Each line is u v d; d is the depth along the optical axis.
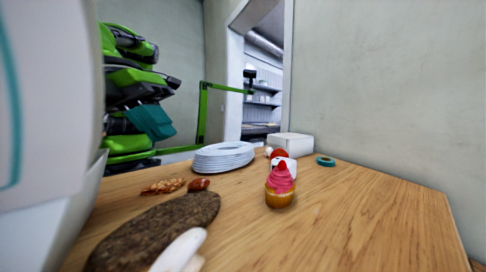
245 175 0.377
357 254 0.190
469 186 0.372
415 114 0.426
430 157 0.406
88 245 0.221
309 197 0.288
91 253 0.194
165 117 0.313
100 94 0.143
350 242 0.203
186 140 2.026
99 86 0.138
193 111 2.068
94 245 0.219
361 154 0.516
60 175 0.134
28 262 0.139
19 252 0.136
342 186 0.343
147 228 0.213
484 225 0.365
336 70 0.604
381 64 0.490
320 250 0.188
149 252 0.183
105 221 0.256
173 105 1.931
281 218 0.232
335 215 0.246
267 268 0.169
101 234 0.234
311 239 0.201
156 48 0.554
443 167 0.393
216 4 1.785
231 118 1.536
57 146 0.127
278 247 0.189
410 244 0.218
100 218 0.264
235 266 0.171
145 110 0.291
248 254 0.182
